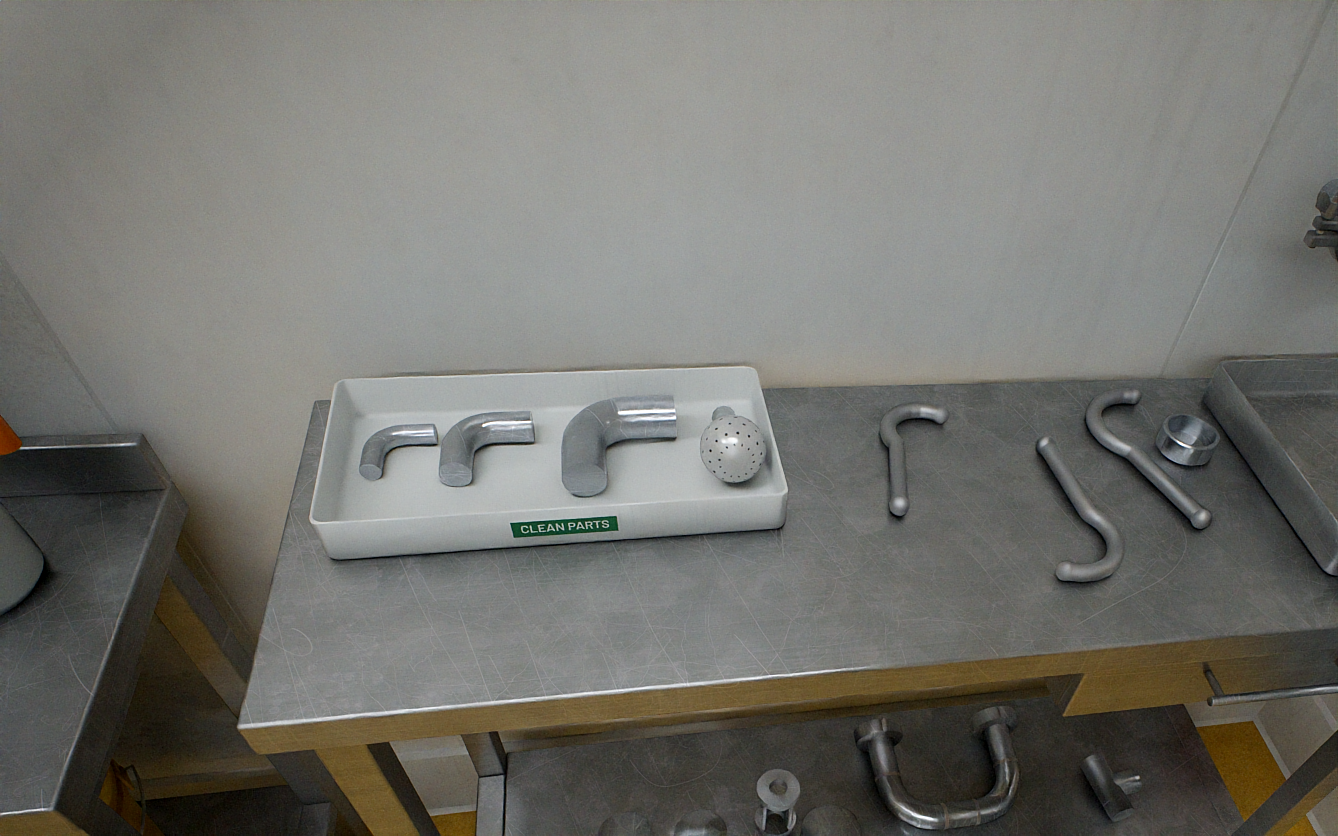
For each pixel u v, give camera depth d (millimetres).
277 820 1322
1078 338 1068
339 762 751
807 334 992
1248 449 976
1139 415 1018
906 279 961
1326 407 1066
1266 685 979
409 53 715
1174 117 877
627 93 768
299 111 732
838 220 894
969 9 767
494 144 779
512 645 725
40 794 709
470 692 693
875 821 1387
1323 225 847
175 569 967
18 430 902
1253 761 1865
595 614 754
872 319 992
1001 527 877
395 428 833
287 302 853
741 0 730
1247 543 903
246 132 736
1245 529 916
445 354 927
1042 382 1036
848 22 757
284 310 858
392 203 801
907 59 789
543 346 941
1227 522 920
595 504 829
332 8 683
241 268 820
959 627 791
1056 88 833
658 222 861
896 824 1387
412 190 796
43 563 836
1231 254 1015
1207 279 1037
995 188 899
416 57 718
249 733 660
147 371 880
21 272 787
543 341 937
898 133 838
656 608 765
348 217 803
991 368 1078
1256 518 929
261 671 684
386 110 743
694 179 836
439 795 1561
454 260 852
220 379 901
